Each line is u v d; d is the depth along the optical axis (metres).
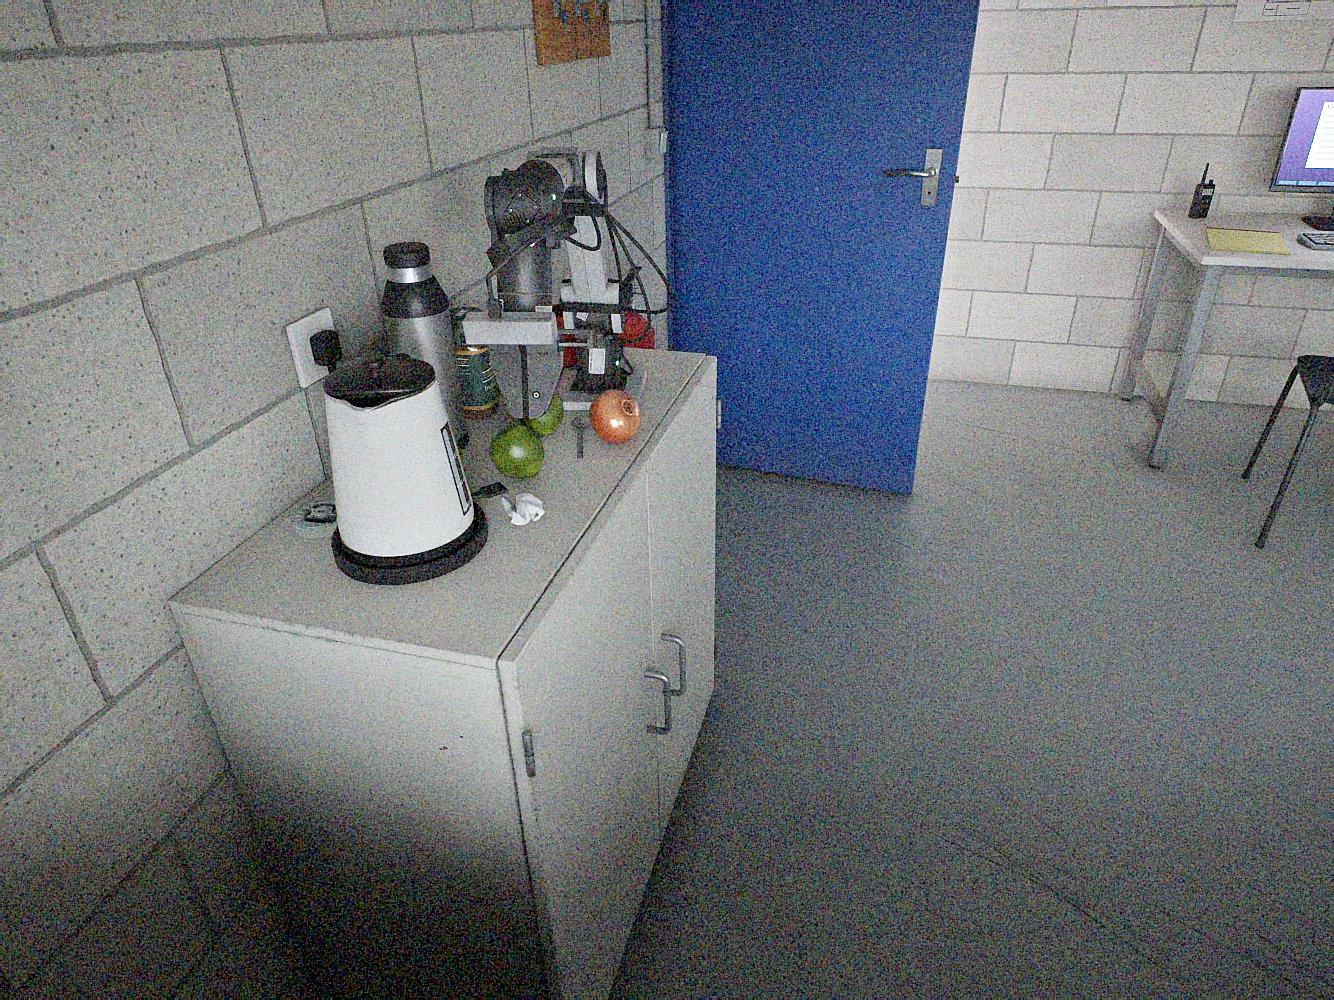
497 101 1.541
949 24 2.178
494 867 1.027
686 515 1.508
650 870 1.568
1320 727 1.911
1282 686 2.027
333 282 1.164
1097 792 1.766
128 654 0.913
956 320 3.595
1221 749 1.861
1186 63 2.965
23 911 0.831
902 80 2.276
